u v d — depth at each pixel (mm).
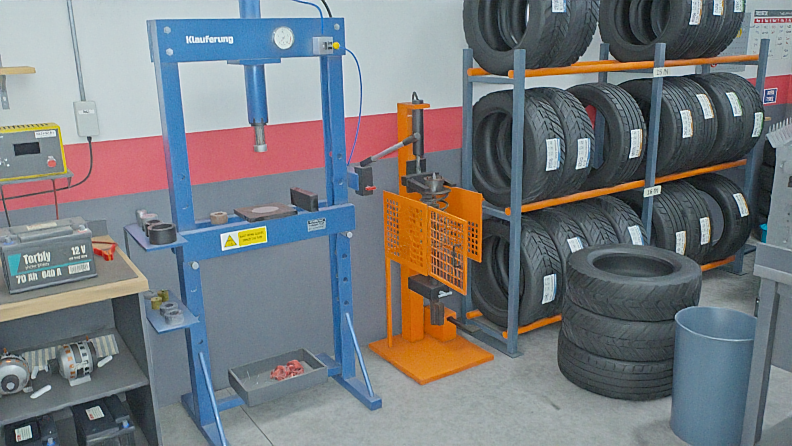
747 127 4324
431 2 3585
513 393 3295
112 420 2594
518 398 3249
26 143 2515
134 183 2950
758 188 5784
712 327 2983
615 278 3091
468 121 3677
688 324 2975
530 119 3360
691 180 4689
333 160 3061
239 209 2990
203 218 3155
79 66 2713
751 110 4305
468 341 3792
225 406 3055
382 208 3696
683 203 4236
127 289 2324
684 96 4012
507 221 3681
